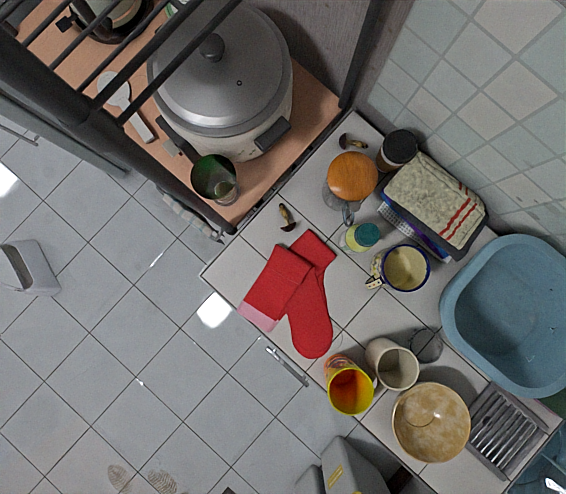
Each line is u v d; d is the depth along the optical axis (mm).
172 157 643
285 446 1461
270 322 677
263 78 527
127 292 1505
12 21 740
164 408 1473
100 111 194
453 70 474
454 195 642
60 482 1455
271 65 530
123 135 219
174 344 1490
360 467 1286
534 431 671
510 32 378
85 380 1481
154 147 707
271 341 683
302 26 644
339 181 574
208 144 567
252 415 1469
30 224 1526
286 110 595
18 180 1538
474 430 704
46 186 1536
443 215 635
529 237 572
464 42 428
